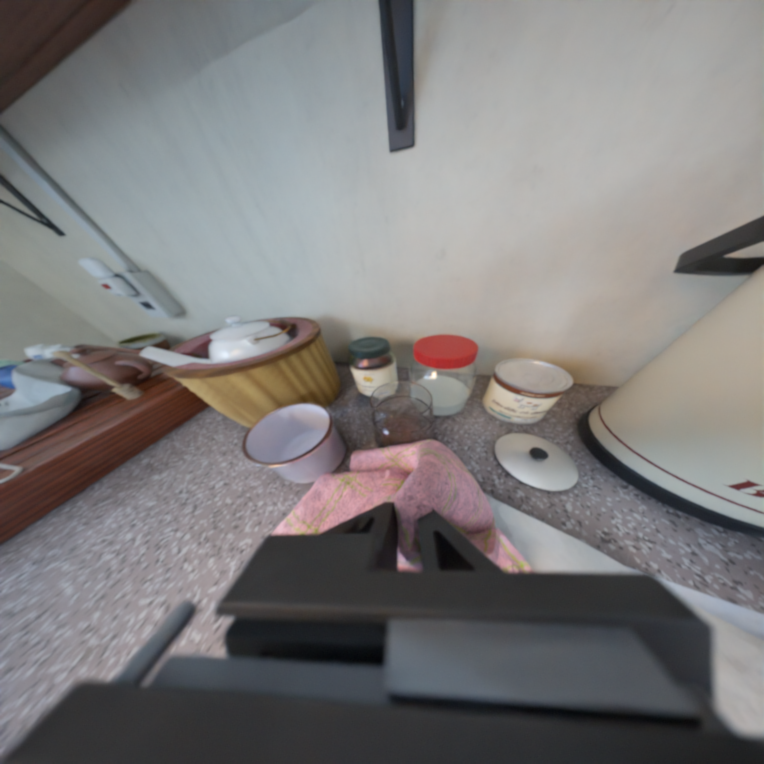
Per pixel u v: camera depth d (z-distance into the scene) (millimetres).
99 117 244
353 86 174
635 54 133
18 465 215
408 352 386
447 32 145
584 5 126
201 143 235
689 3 118
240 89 194
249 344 239
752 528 145
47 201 362
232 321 243
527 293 254
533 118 161
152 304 444
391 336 368
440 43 149
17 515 200
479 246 233
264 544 54
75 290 570
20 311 594
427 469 104
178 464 255
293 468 183
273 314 414
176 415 308
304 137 207
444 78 159
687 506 162
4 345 580
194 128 226
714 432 132
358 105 181
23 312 598
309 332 266
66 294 602
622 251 203
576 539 147
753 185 156
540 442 228
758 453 121
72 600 157
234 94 198
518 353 321
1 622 150
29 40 193
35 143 290
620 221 188
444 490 101
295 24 160
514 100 158
